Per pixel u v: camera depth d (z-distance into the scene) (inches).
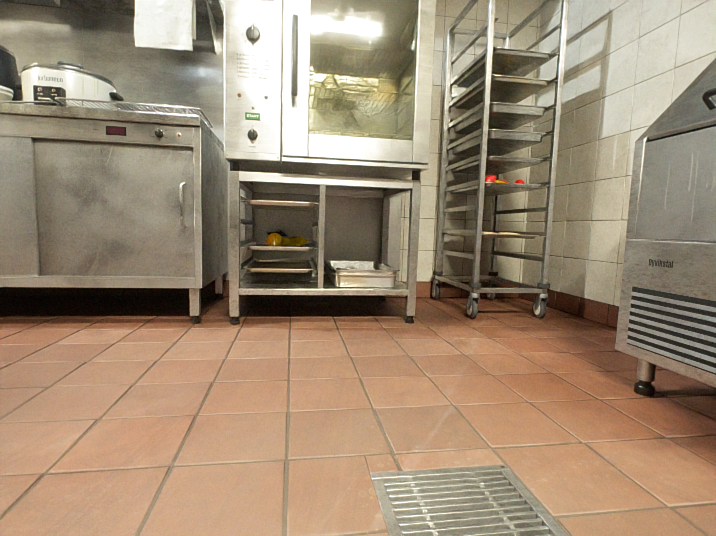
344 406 40.30
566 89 92.99
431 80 69.92
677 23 66.22
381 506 25.93
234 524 24.06
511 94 86.19
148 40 77.08
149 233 68.77
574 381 49.08
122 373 47.23
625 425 38.08
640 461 32.04
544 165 100.78
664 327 40.84
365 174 80.74
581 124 87.99
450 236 105.49
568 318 86.28
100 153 66.35
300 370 49.99
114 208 67.53
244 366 50.78
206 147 71.82
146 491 26.73
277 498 26.46
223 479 28.26
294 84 64.13
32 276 65.76
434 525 24.75
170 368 49.39
